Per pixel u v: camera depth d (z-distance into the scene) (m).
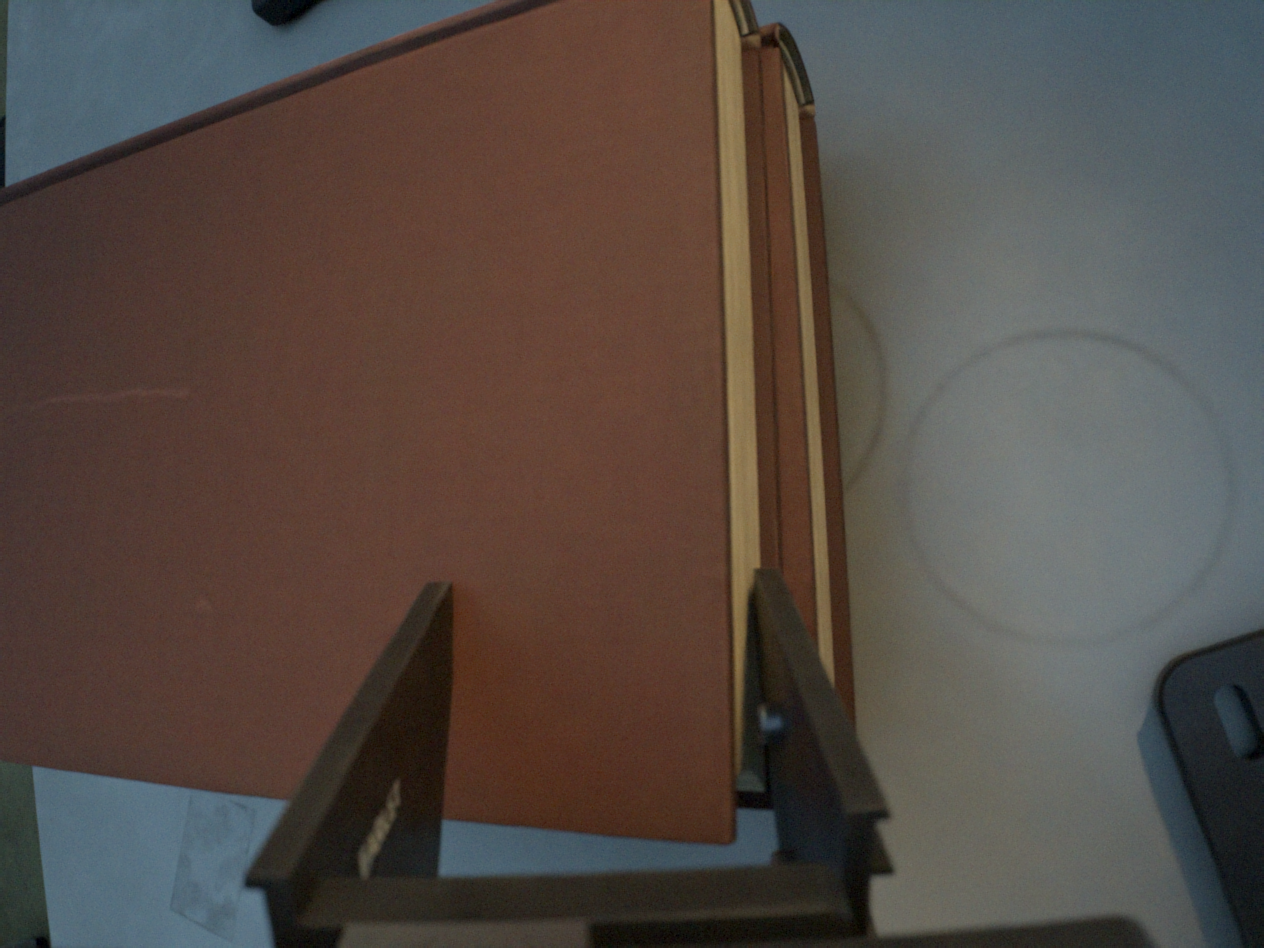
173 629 0.188
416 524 0.166
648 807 0.138
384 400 0.175
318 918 0.084
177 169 0.216
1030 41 0.233
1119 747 0.197
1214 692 0.182
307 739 0.168
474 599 0.158
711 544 0.142
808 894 0.085
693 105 0.158
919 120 0.242
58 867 0.331
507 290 0.167
